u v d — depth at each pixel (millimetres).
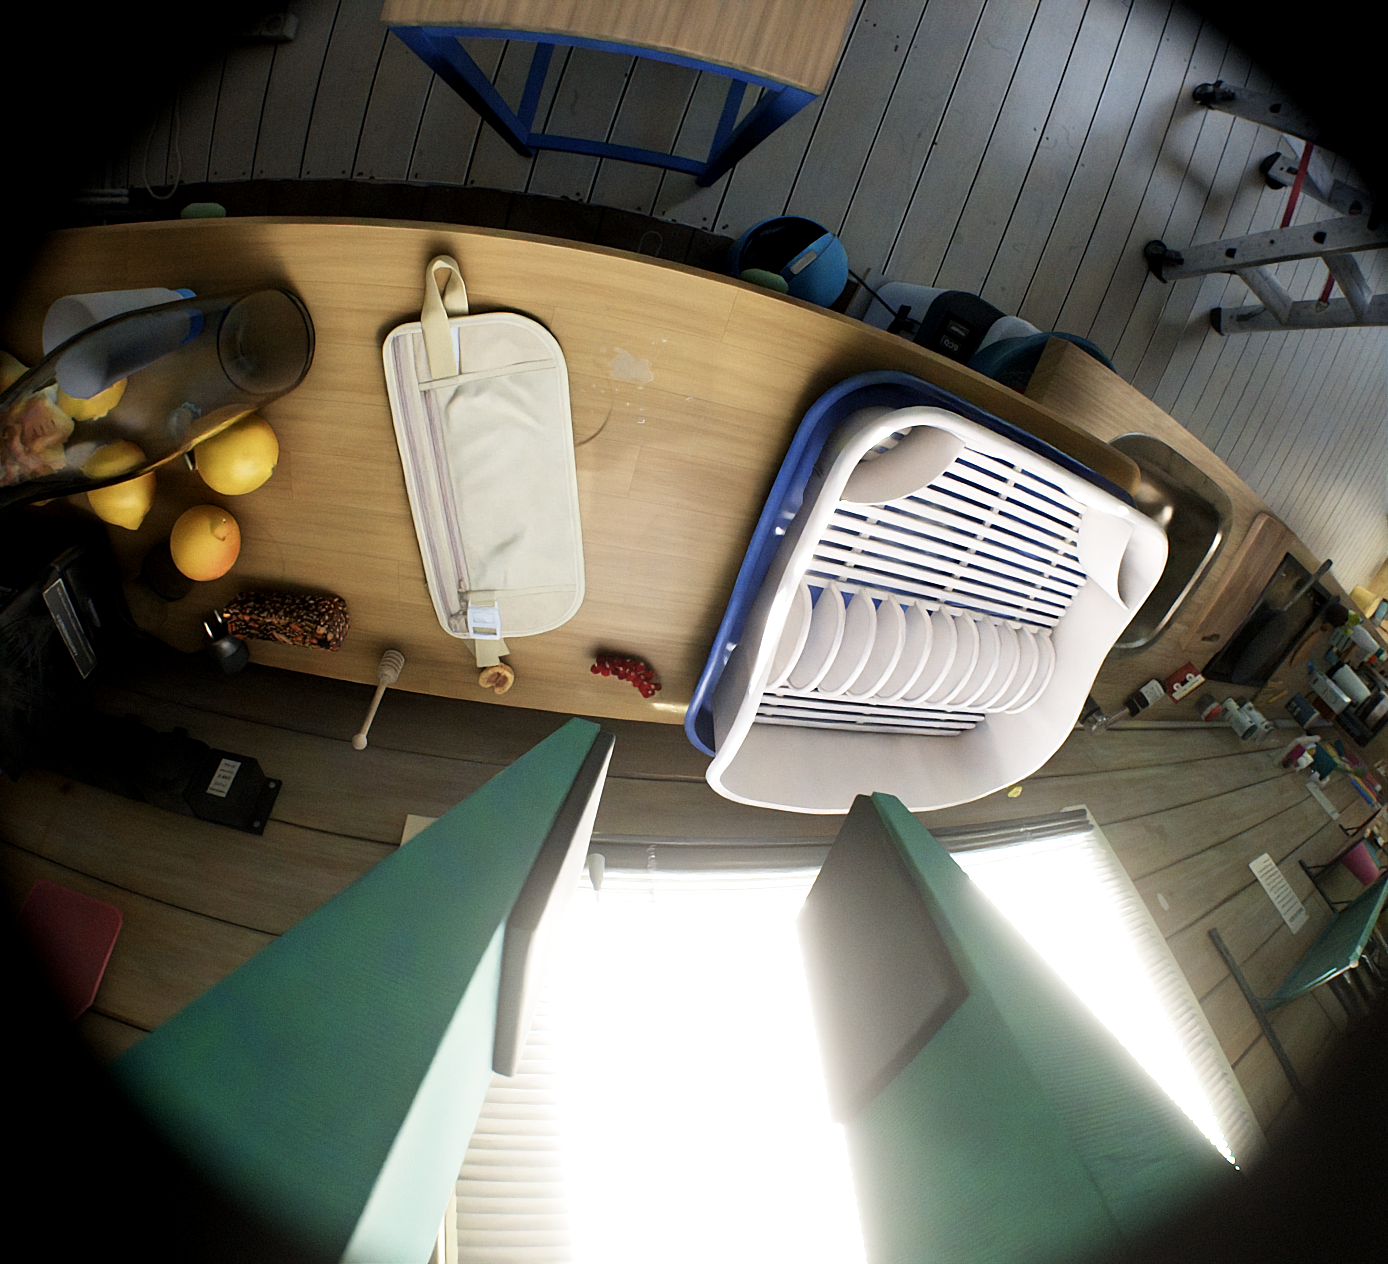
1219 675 995
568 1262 161
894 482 343
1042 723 523
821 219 979
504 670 456
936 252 1043
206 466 246
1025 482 406
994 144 864
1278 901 616
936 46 706
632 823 528
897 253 1041
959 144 868
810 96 340
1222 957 500
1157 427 555
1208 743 1077
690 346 329
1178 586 790
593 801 51
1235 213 926
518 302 291
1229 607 812
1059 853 583
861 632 437
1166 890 608
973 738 607
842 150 876
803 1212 216
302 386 287
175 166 556
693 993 359
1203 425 1427
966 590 469
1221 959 497
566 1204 195
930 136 856
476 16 235
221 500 317
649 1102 270
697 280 302
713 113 802
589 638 463
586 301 299
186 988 223
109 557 299
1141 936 484
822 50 296
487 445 337
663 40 280
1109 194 932
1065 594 523
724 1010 349
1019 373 790
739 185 913
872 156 888
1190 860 678
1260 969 480
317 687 519
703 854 469
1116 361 1255
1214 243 833
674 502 398
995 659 470
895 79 765
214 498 314
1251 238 726
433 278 255
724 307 315
